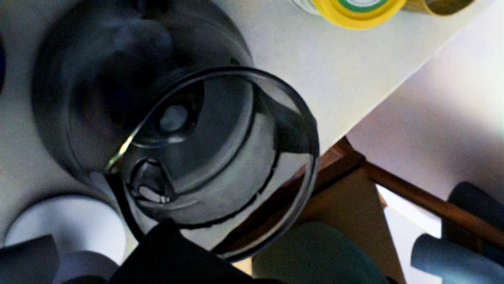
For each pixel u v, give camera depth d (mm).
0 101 269
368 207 979
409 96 891
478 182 913
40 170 290
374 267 794
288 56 331
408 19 361
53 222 293
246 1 306
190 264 79
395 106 971
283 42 326
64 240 292
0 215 289
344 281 745
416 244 784
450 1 352
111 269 246
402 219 1486
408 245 1411
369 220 992
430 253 765
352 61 353
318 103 353
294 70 336
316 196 948
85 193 305
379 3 286
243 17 309
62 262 269
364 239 1004
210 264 77
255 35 316
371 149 1290
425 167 1074
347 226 973
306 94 347
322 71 346
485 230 742
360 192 957
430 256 763
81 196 300
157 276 74
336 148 1061
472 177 919
